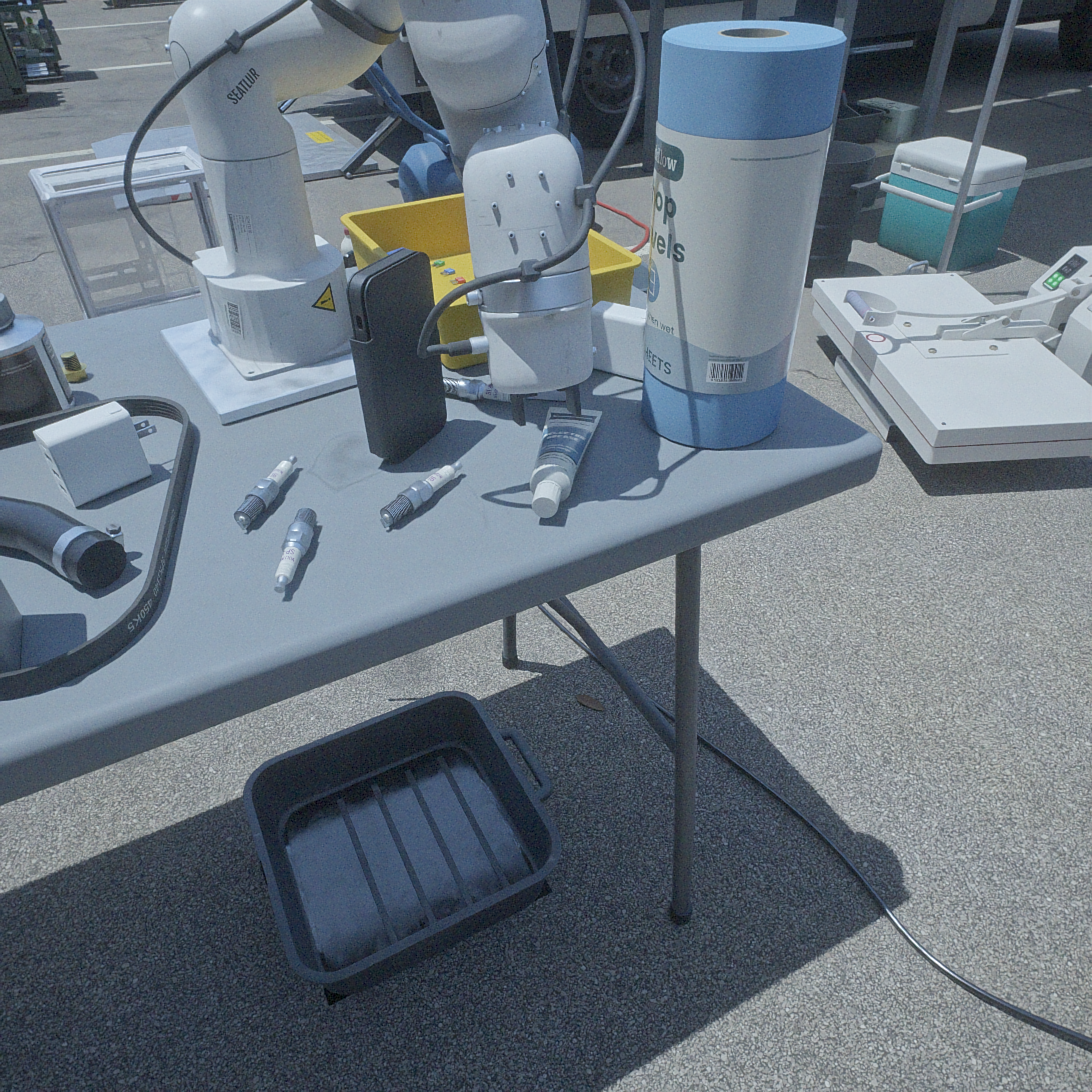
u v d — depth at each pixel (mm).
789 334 628
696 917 1131
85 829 1256
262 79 652
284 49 655
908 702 1413
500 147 495
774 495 645
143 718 481
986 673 1459
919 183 2873
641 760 1332
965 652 1499
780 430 690
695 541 630
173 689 486
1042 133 4321
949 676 1456
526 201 500
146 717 482
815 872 1178
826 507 1846
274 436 700
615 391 748
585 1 564
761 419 661
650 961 1087
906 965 1076
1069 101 4876
